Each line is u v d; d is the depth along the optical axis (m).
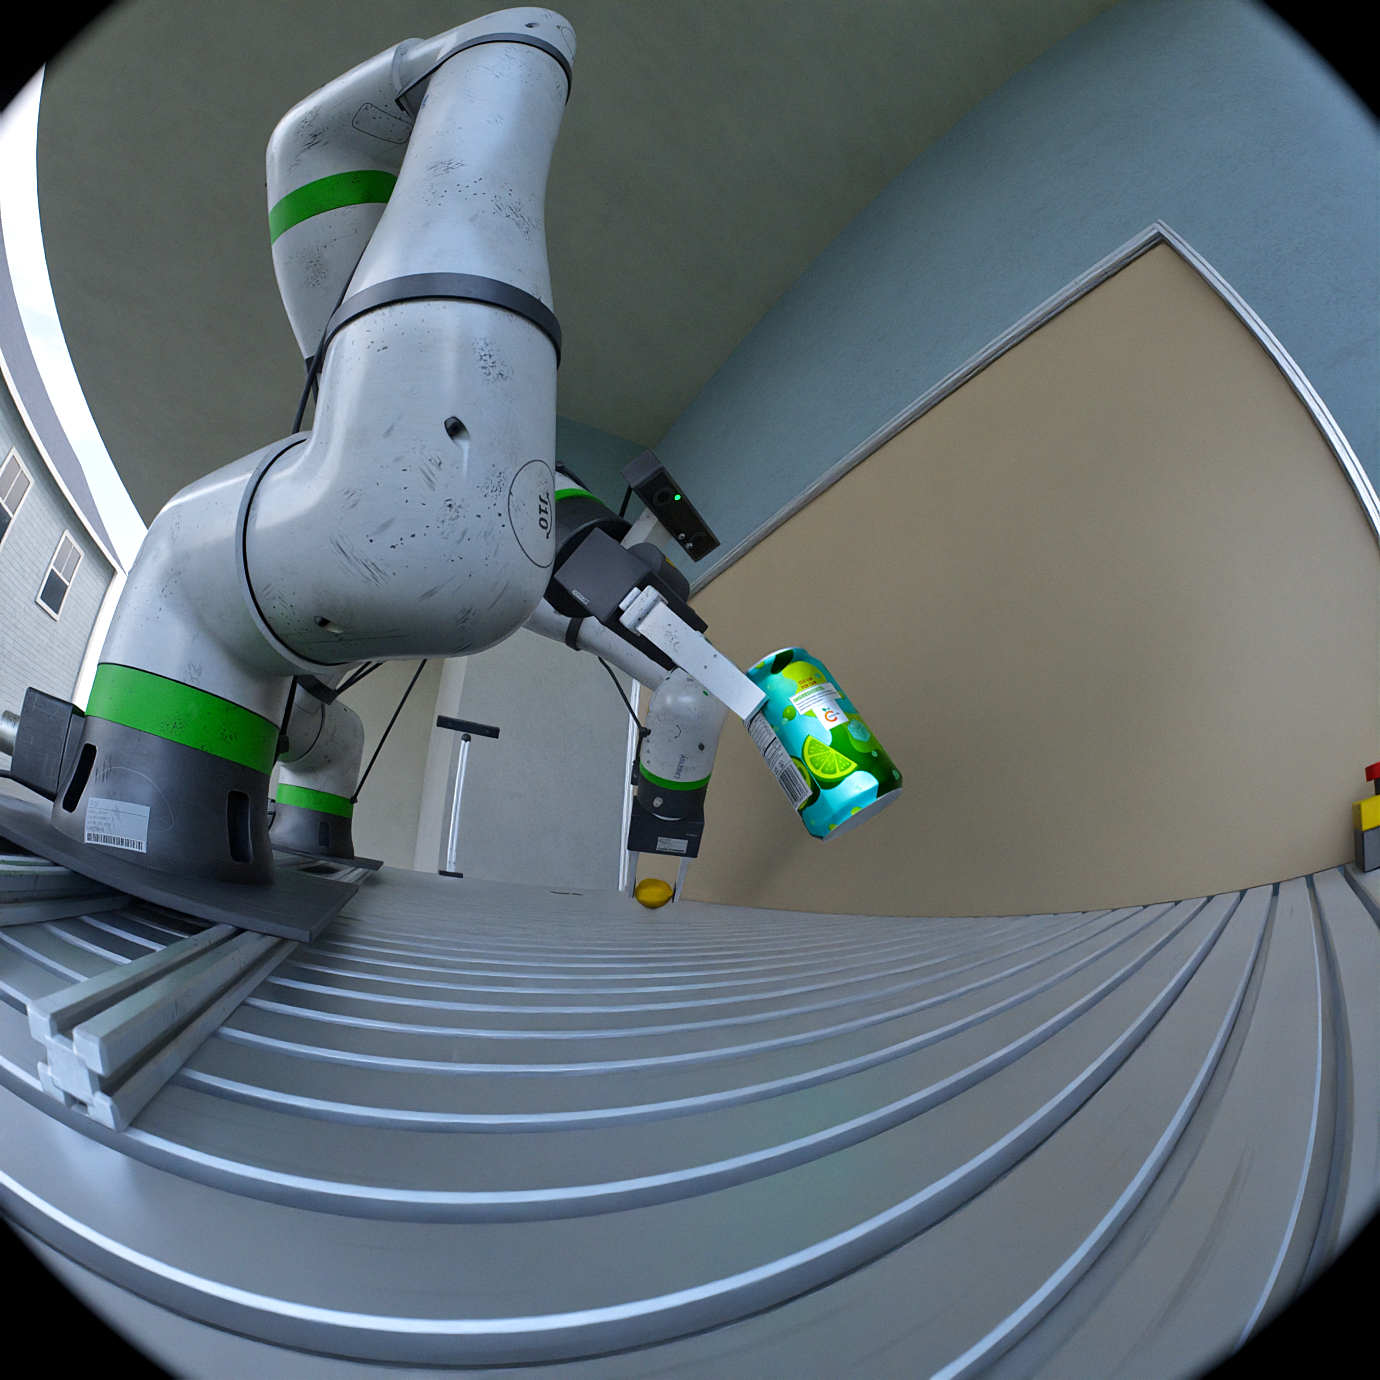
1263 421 0.312
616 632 0.393
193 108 0.573
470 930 0.400
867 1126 0.100
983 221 0.970
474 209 0.187
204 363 1.871
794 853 0.899
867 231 1.433
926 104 1.002
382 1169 0.059
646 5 0.754
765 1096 0.127
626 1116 0.109
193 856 0.180
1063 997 0.173
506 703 2.051
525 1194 0.064
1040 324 0.599
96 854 0.132
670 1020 0.201
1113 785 0.456
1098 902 0.433
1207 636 0.384
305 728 0.630
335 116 0.200
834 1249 0.050
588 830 2.058
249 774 0.235
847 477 0.984
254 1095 0.068
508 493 0.207
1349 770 0.215
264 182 1.085
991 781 0.602
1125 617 0.477
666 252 1.732
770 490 1.679
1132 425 0.476
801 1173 0.076
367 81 0.183
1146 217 0.554
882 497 0.887
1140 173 0.529
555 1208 0.064
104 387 1.713
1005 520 0.650
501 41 0.172
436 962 0.257
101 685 0.173
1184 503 0.415
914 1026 0.176
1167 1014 0.113
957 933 0.443
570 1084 0.123
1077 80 0.575
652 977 0.292
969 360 0.710
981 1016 0.179
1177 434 0.419
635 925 0.581
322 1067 0.094
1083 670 0.518
